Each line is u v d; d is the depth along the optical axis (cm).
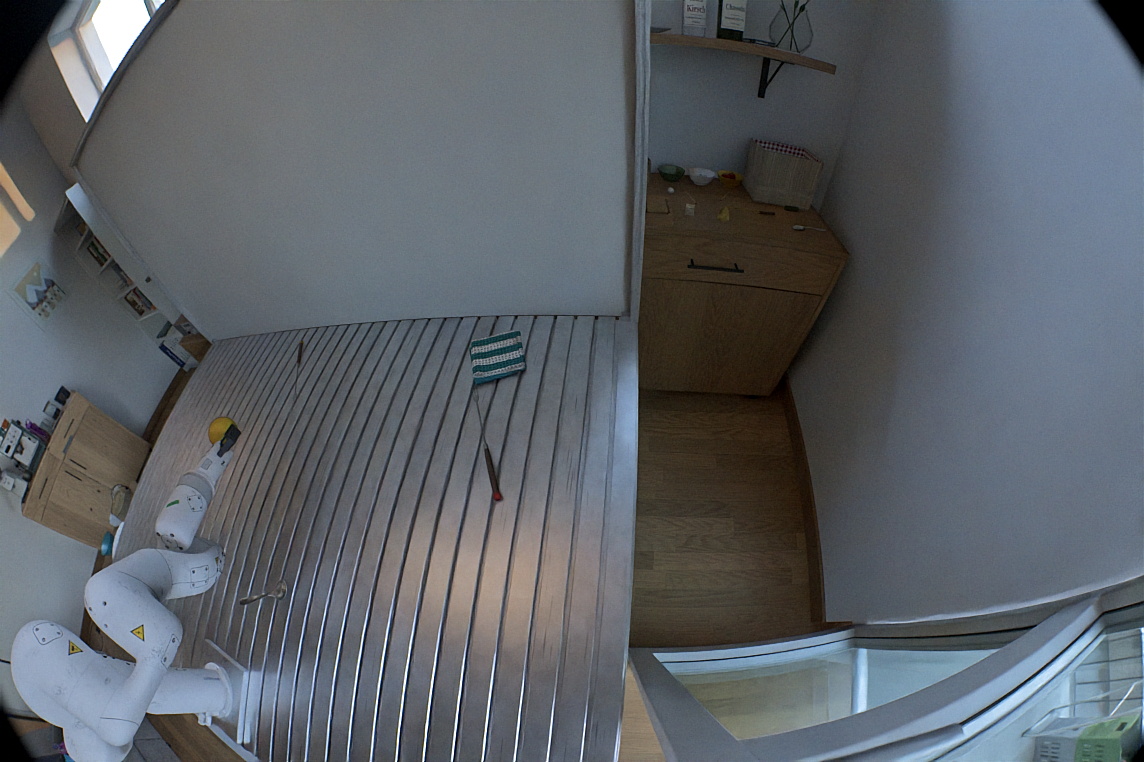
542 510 56.3
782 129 81.8
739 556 110.9
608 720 37.4
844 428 96.0
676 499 125.1
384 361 78.0
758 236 78.6
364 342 82.7
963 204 39.6
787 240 77.7
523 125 44.1
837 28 47.4
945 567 45.5
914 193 54.0
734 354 118.4
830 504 99.6
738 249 82.5
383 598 48.3
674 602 104.8
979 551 37.4
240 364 85.9
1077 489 18.2
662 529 119.4
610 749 34.7
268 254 64.4
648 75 34.6
